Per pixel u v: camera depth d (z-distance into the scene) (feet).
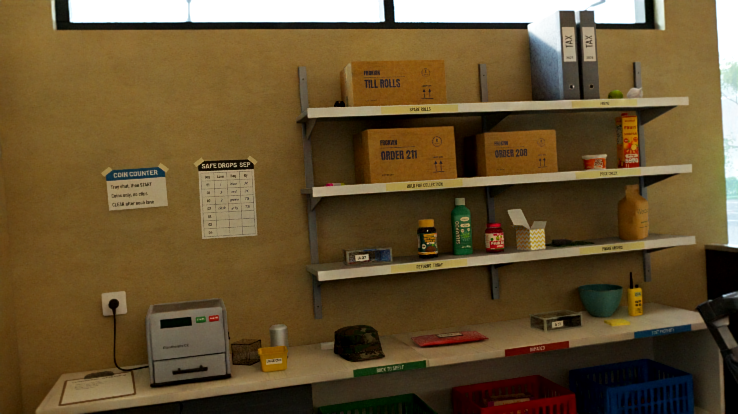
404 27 9.449
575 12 8.927
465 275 9.490
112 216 8.282
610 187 10.068
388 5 9.385
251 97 8.695
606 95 10.029
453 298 9.448
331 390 8.979
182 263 8.504
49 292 8.110
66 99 8.128
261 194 8.745
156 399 7.025
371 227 9.129
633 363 9.911
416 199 9.288
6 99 7.959
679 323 8.757
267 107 8.749
